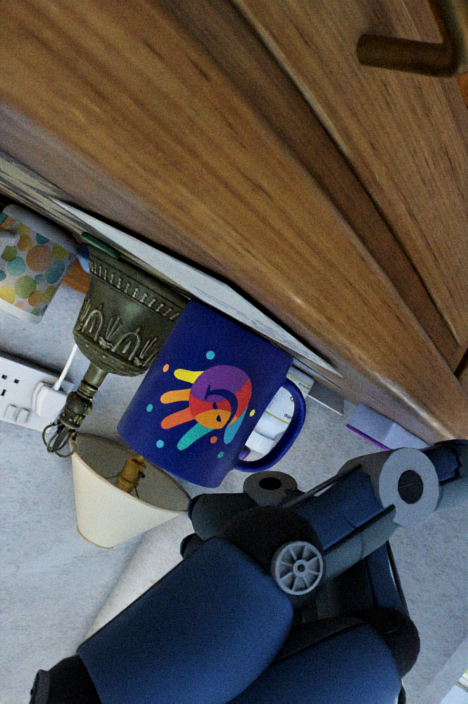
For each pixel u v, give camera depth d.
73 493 0.952
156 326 0.425
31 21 0.062
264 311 0.165
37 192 0.208
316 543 0.165
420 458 0.192
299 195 0.118
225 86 0.092
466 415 0.304
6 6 0.058
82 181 0.108
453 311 0.258
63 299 0.779
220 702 0.127
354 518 0.177
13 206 0.458
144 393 0.352
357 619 0.161
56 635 1.081
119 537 0.822
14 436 0.810
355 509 0.179
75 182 0.115
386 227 0.184
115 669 0.128
